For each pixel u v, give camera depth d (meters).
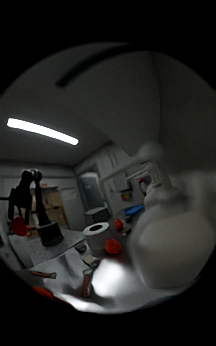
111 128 0.217
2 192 0.529
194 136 0.088
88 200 2.746
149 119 0.202
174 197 0.093
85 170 2.488
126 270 0.130
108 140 2.036
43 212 0.479
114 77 0.063
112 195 2.029
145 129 0.257
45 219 0.452
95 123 0.179
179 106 0.076
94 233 0.315
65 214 1.860
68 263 0.176
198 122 0.055
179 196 0.092
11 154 0.761
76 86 0.066
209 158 0.065
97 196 3.243
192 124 0.075
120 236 0.381
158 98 0.113
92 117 0.156
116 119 0.184
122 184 1.791
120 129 0.232
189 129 0.093
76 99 0.094
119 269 0.141
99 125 0.191
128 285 0.063
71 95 0.081
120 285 0.068
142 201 1.666
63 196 2.057
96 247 0.293
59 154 1.808
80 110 0.125
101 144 2.123
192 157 0.130
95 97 0.104
